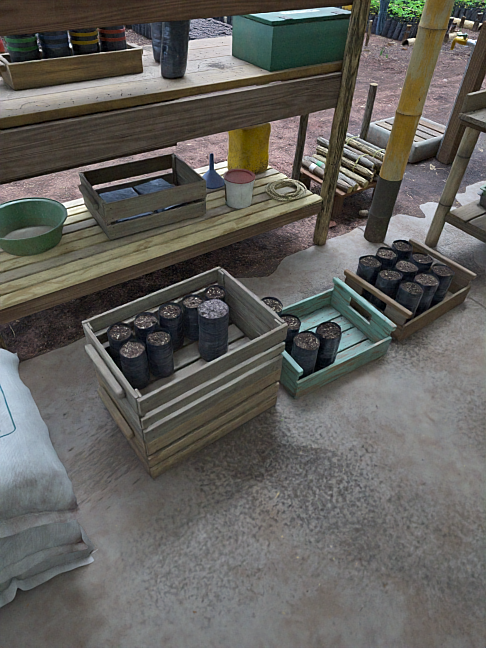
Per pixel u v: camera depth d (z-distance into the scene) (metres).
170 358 1.276
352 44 1.645
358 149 2.511
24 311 1.521
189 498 1.264
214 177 2.089
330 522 1.229
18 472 0.874
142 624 1.042
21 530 0.884
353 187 2.298
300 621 1.058
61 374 1.568
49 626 1.033
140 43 5.008
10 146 1.219
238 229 1.877
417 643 1.035
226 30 4.808
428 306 1.775
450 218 2.098
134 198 1.683
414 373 1.631
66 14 1.138
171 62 1.455
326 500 1.274
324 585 1.116
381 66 4.689
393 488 1.308
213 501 1.260
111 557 1.145
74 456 1.343
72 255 1.673
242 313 1.427
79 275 1.588
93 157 1.365
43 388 1.522
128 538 1.180
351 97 1.771
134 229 1.762
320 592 1.104
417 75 1.749
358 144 2.501
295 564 1.149
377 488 1.306
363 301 1.693
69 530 1.013
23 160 1.258
